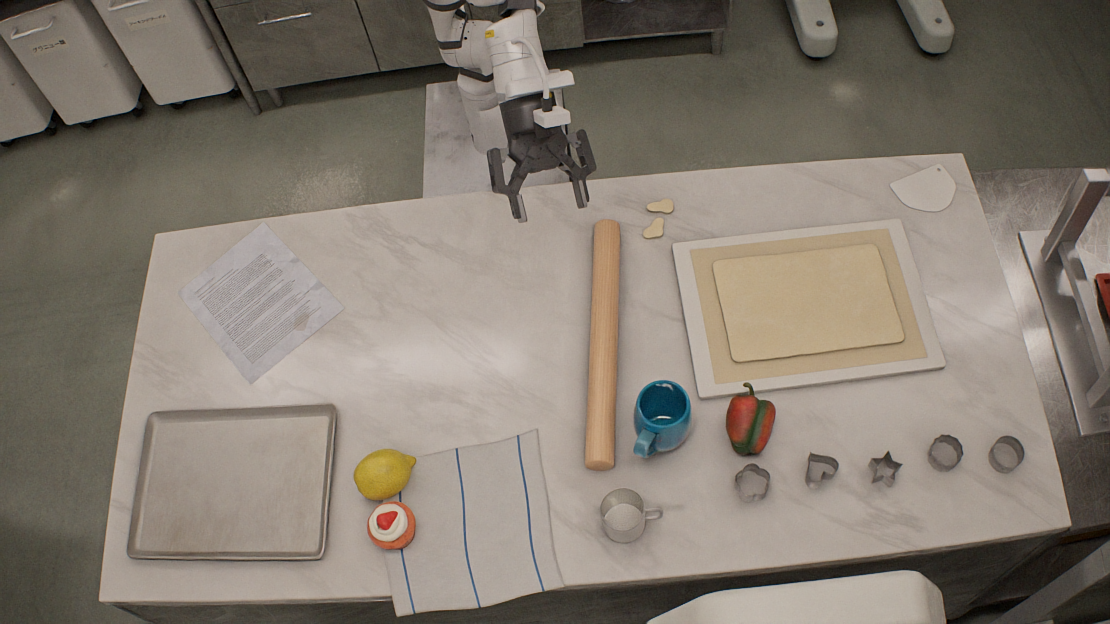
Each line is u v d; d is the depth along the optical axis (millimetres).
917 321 1478
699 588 1435
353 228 1717
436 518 1436
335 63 2865
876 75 2845
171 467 1531
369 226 1714
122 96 2984
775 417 1446
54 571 2383
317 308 1643
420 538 1423
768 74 2891
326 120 3021
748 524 1372
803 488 1386
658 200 1664
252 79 2898
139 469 1518
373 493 1411
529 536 1404
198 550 1455
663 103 2879
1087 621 1984
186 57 2848
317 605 1448
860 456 1398
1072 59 2809
